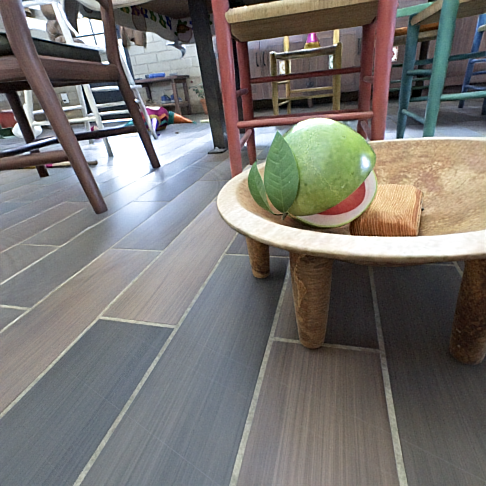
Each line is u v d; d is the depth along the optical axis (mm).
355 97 3425
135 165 1456
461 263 505
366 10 737
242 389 337
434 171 501
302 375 346
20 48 723
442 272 489
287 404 317
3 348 433
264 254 500
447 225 396
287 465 267
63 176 1400
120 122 3972
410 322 401
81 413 331
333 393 322
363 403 309
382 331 392
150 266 596
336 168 332
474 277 292
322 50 1912
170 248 656
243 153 1453
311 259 309
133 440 299
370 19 876
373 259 242
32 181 1370
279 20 734
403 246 243
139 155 1683
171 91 3913
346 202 390
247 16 689
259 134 1922
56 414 333
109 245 698
